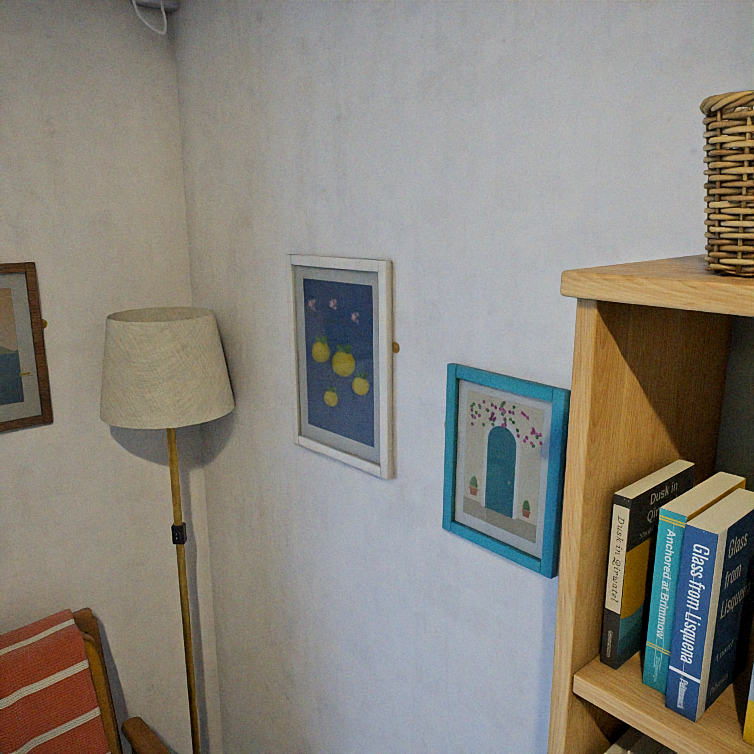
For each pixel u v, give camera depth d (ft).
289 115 4.385
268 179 4.672
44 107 4.786
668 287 1.679
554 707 2.223
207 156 5.216
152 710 6.234
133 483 5.723
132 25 5.080
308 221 4.419
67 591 5.507
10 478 5.067
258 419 5.294
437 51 3.416
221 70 4.881
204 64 5.035
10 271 4.773
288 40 4.269
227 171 5.041
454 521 3.816
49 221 4.937
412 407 3.977
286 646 5.553
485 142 3.290
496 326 3.423
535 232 3.165
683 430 2.401
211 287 5.502
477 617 3.863
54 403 5.183
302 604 5.259
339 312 4.295
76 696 4.974
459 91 3.355
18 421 4.981
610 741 2.453
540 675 3.585
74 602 5.563
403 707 4.516
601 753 2.419
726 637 2.007
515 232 3.247
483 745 4.000
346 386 4.366
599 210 2.912
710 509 1.964
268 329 4.980
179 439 5.935
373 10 3.692
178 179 5.521
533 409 3.307
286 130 4.434
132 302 5.447
